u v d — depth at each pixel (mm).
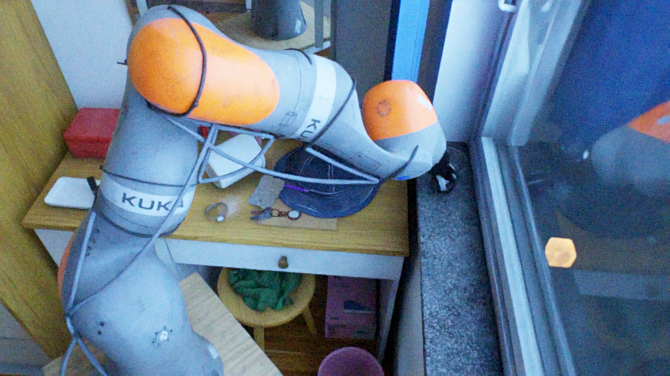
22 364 1743
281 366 1849
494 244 1054
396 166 835
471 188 1214
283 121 736
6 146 1321
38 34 1418
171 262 1429
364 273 1392
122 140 717
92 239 771
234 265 1415
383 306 1731
